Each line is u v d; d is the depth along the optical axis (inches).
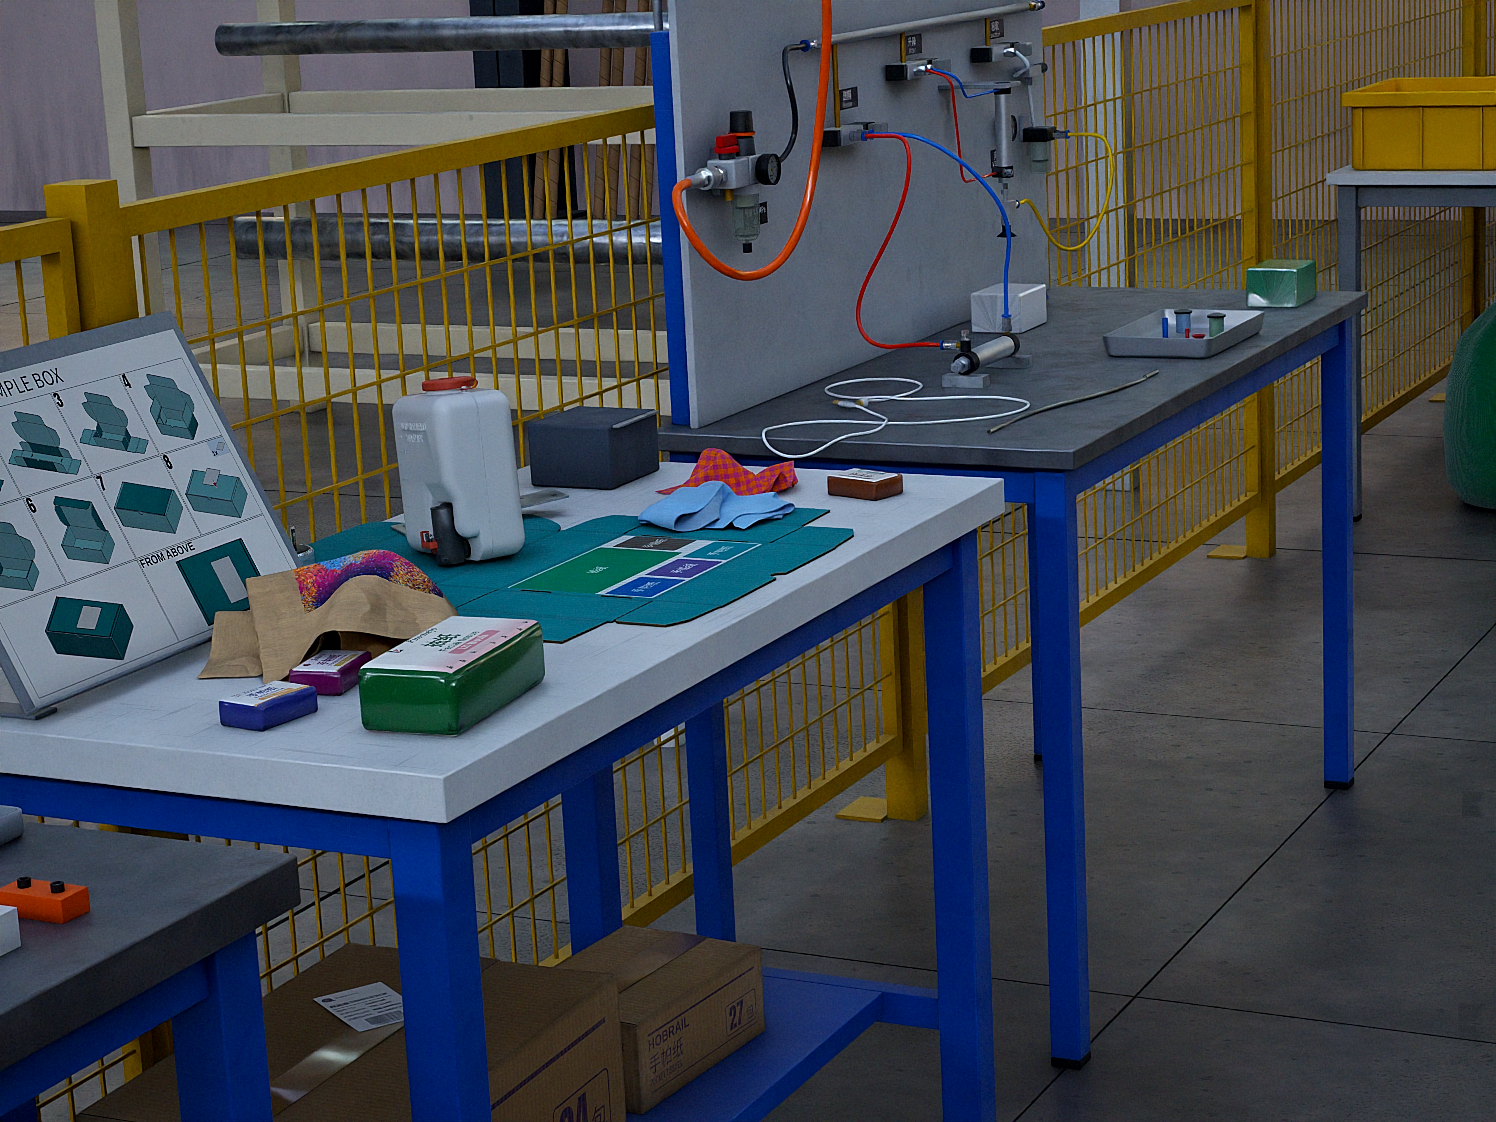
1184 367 161.89
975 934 138.35
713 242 151.67
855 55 165.41
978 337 175.50
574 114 290.92
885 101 169.29
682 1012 131.06
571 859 147.50
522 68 516.43
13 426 108.53
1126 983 160.28
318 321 347.32
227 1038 87.10
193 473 115.31
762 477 136.36
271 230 328.75
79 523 109.12
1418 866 176.05
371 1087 112.41
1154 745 202.36
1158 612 237.34
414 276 463.07
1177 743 202.54
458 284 451.30
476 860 185.88
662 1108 129.52
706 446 150.02
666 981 132.79
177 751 99.54
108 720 103.34
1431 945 163.48
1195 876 176.31
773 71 156.58
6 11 583.78
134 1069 121.34
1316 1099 144.32
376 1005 120.45
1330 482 186.71
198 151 570.50
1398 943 164.02
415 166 135.14
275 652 108.45
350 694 105.06
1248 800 189.76
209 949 84.44
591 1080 121.09
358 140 302.82
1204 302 184.37
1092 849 182.00
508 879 146.83
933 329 177.19
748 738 208.86
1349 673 189.46
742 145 150.53
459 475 122.03
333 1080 113.25
